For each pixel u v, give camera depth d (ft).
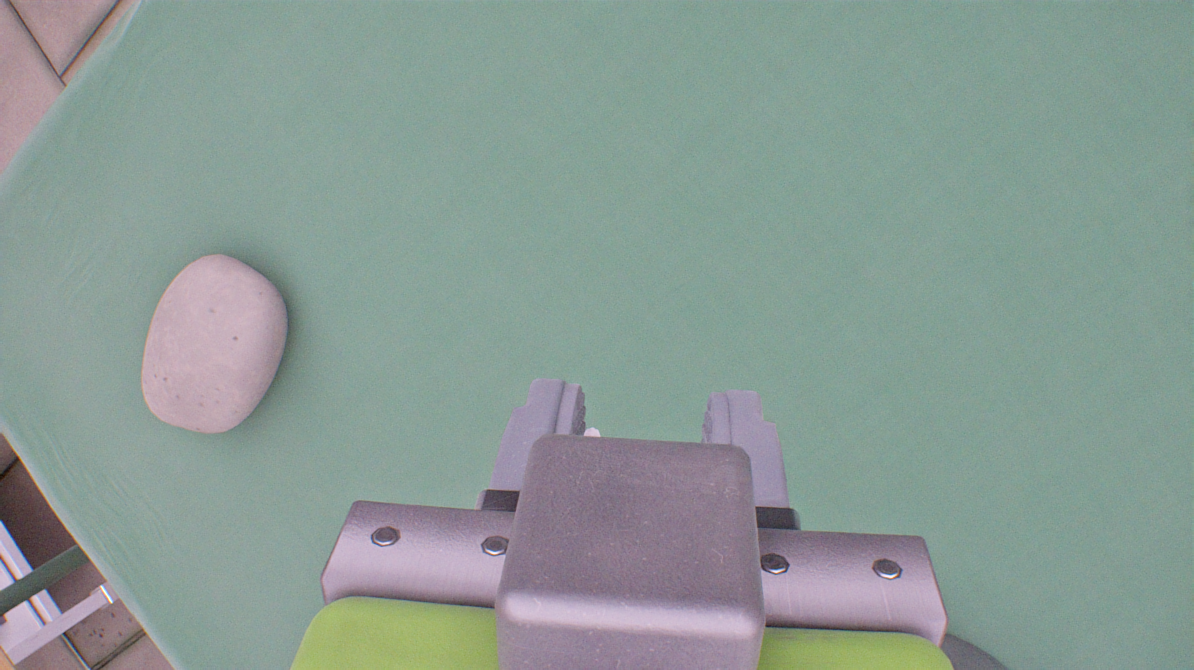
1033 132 1.250
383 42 1.481
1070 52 1.211
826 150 1.336
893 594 0.452
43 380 1.872
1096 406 1.313
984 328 1.334
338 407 1.674
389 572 0.459
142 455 1.842
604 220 1.454
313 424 1.699
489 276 1.530
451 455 1.631
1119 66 1.197
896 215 1.331
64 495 1.911
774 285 1.405
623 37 1.377
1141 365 1.282
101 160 1.683
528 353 1.544
